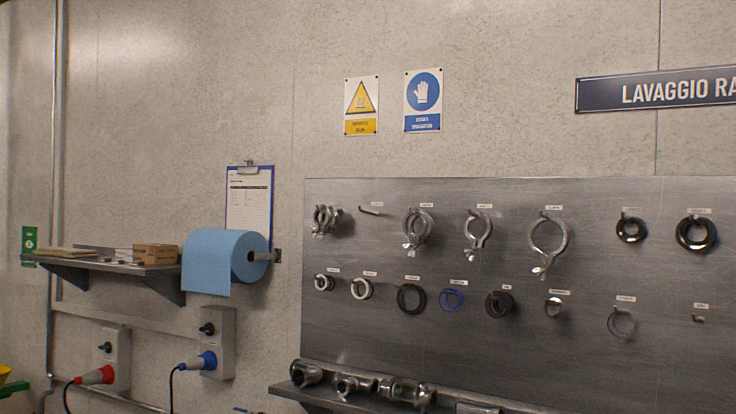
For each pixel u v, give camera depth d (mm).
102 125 2831
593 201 1610
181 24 2535
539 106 1708
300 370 2039
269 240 2245
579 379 1626
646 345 1537
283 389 1987
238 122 2350
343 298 2051
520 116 1738
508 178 1739
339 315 2060
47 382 3067
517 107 1743
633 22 1575
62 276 2800
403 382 1857
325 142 2119
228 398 2367
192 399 2480
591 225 1613
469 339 1800
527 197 1708
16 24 3261
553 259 1626
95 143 2861
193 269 2192
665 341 1513
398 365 1932
